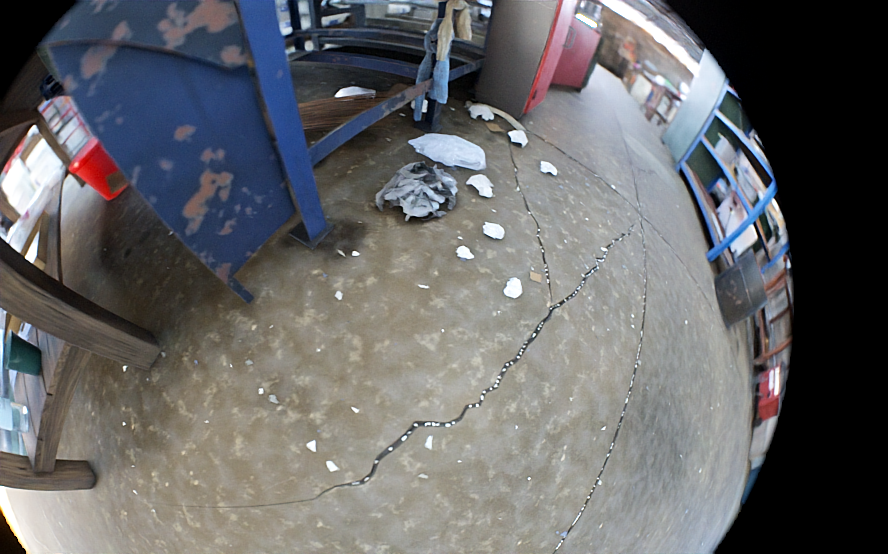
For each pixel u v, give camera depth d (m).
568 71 0.853
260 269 0.540
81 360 0.281
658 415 0.369
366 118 0.447
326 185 0.628
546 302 0.500
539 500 0.347
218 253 0.362
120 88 0.099
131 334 0.382
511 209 0.597
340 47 1.215
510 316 0.491
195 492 0.361
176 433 0.407
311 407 0.436
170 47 0.106
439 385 0.447
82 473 0.287
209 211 0.303
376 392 0.445
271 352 0.473
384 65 0.583
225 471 0.385
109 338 0.324
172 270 0.550
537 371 0.447
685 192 0.809
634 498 0.292
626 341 0.456
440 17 0.379
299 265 0.541
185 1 0.070
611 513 0.294
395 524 0.353
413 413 0.430
